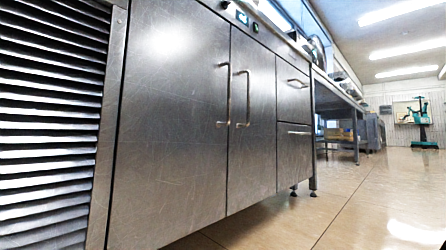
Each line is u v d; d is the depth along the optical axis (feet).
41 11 1.670
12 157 0.843
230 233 2.226
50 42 0.960
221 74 1.838
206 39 1.719
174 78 1.438
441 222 2.653
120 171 1.115
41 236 0.870
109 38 1.122
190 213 1.462
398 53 16.578
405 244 2.120
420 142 21.622
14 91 0.849
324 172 6.009
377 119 13.570
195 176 1.522
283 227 2.406
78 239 0.965
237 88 2.011
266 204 3.169
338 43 15.470
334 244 2.076
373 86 26.868
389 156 11.621
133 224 1.149
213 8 1.827
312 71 3.927
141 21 1.273
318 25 12.086
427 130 22.812
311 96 3.832
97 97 1.097
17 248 0.824
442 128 21.986
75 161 0.981
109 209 1.079
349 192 3.980
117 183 1.099
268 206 3.084
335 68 14.962
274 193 2.449
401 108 35.653
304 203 3.263
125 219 1.118
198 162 1.555
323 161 8.491
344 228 2.439
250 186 2.068
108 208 1.062
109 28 1.135
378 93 26.394
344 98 6.378
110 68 1.112
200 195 1.547
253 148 2.158
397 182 5.023
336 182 4.782
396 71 21.720
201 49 1.665
